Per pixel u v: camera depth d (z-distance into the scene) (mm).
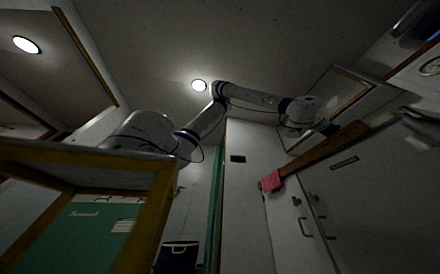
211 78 1256
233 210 853
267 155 1283
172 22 929
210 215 1306
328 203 468
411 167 297
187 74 1243
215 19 896
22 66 1233
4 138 203
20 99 1452
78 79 1342
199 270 1178
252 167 1140
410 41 712
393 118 344
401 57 747
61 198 399
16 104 1425
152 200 200
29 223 861
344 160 441
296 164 638
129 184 404
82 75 1305
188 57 1115
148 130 421
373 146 372
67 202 406
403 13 771
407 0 730
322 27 869
